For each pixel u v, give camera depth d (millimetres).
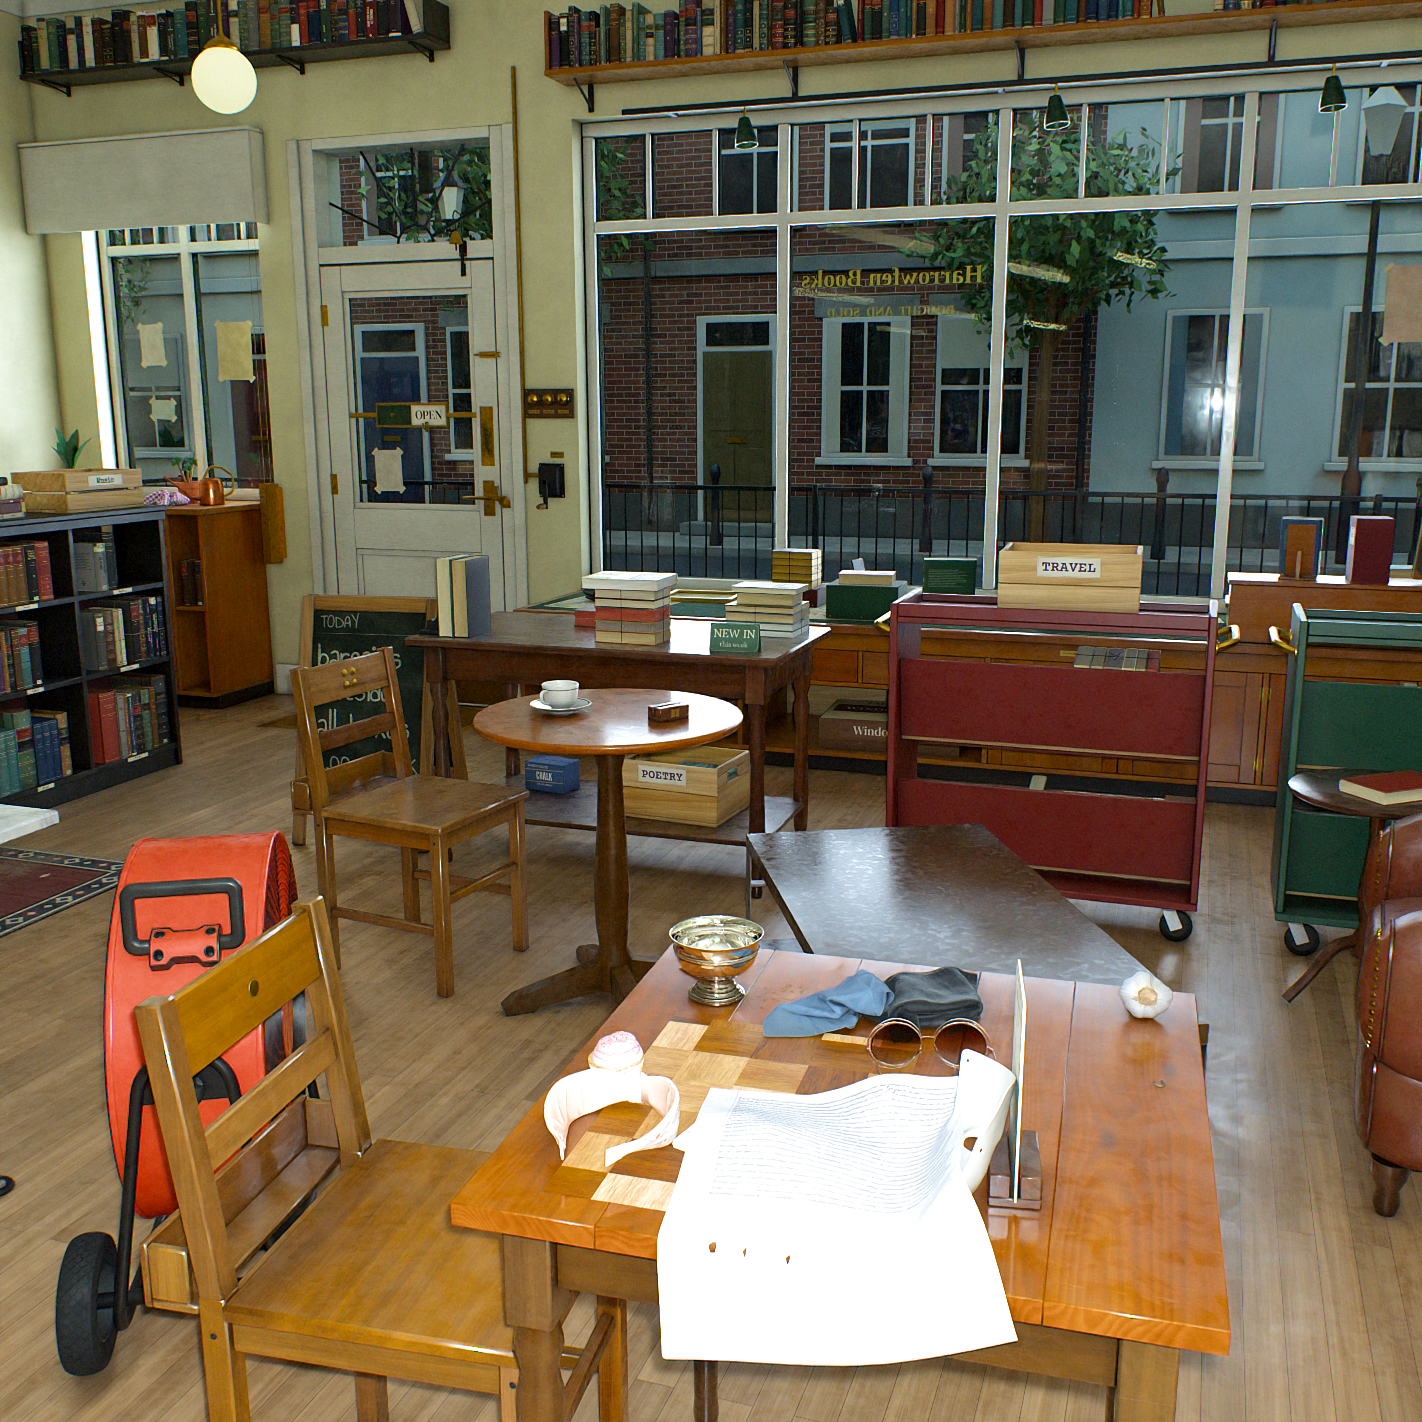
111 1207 2651
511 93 6343
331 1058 1924
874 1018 1712
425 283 6688
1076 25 5332
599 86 6217
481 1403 2127
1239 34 5361
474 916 4167
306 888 4413
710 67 5914
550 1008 3528
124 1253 2154
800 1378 2181
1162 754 3919
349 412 6976
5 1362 2218
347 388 6946
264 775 5771
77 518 5294
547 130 6335
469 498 6774
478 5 6324
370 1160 1940
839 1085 1558
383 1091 3102
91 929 4069
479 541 6869
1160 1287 1199
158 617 5791
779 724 6264
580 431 6598
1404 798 3307
